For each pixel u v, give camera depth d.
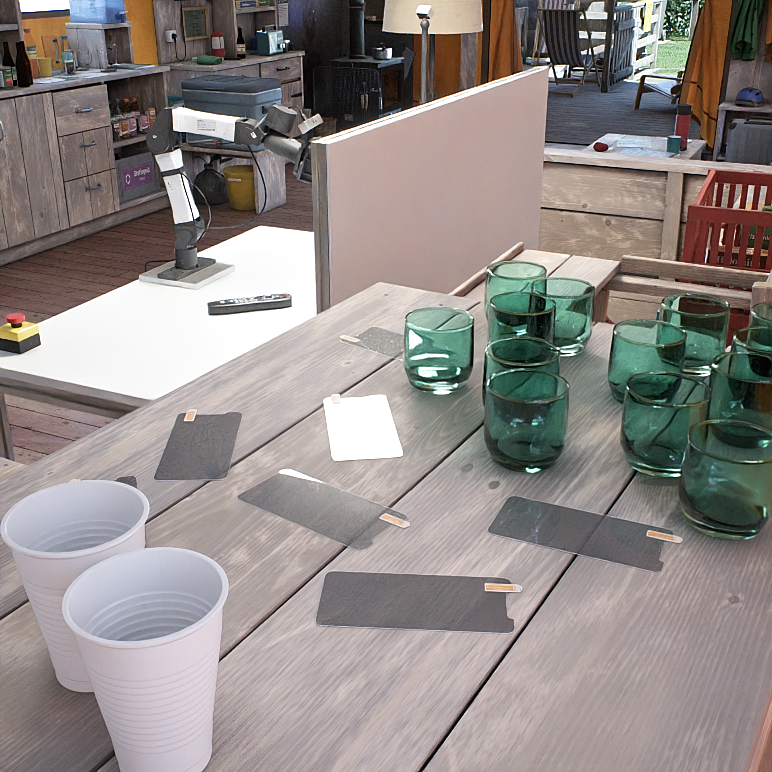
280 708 0.657
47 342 2.342
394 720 0.647
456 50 8.743
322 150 1.657
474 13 3.567
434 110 2.038
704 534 0.852
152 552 0.610
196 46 7.140
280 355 1.232
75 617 0.573
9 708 0.657
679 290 1.725
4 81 5.075
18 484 0.934
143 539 0.657
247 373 1.179
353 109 7.768
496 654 0.707
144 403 2.052
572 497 0.911
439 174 2.123
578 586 0.783
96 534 0.701
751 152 6.385
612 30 11.494
